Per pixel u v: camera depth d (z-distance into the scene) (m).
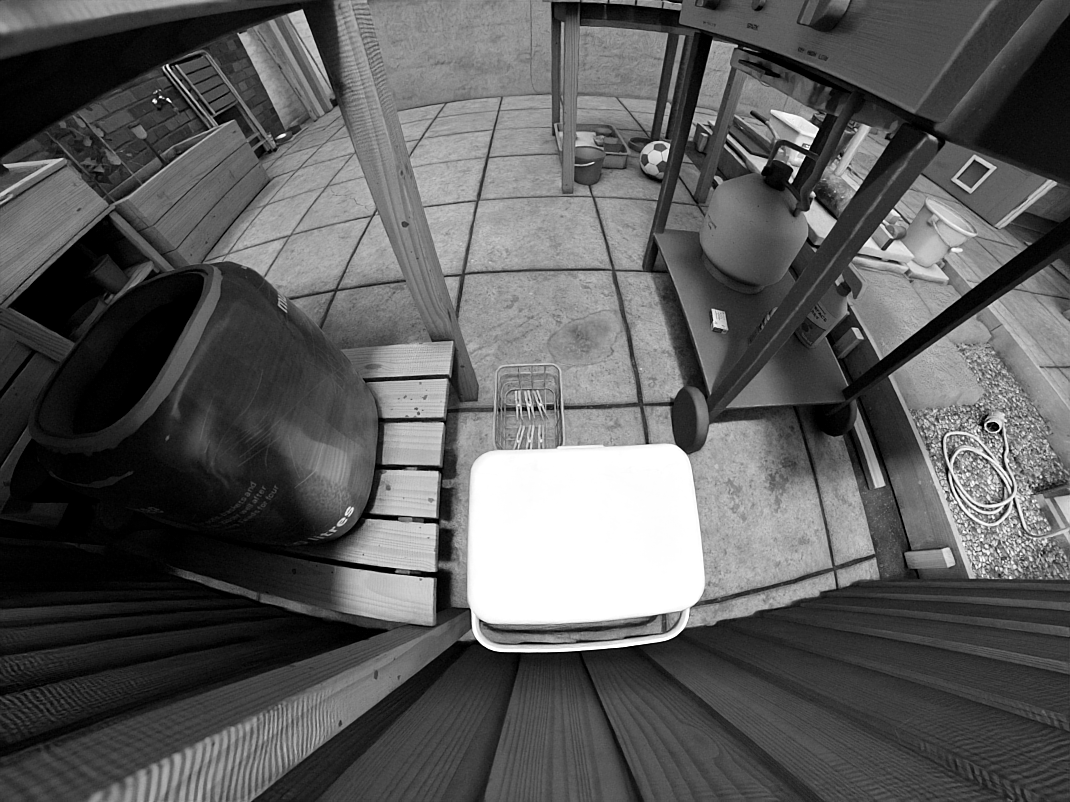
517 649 0.416
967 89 0.108
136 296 0.231
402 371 0.553
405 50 1.675
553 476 0.435
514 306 0.927
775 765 0.121
